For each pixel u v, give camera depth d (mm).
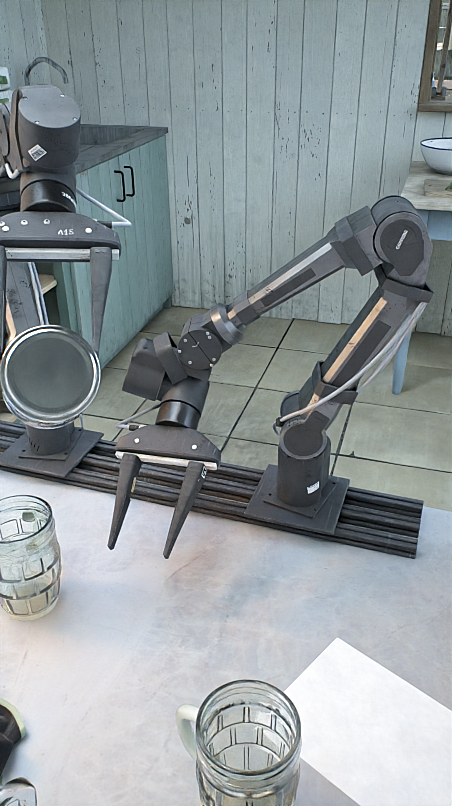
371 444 2499
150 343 896
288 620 830
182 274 3543
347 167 3045
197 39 2973
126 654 790
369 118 2922
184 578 893
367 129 2945
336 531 938
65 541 957
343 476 2332
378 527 965
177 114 3154
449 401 2757
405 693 740
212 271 3484
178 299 3621
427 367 3014
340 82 2888
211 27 2933
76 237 658
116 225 697
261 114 3045
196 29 2955
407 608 844
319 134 3013
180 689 749
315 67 2888
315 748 687
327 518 952
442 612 838
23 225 655
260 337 3305
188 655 787
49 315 2693
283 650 792
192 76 3053
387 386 2871
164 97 3134
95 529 978
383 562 914
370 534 936
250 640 805
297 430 893
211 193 3288
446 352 3142
